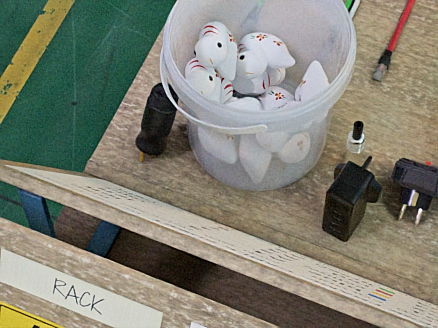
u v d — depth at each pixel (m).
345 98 1.447
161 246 1.357
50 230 1.142
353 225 1.334
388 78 1.460
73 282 1.027
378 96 1.448
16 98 2.406
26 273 1.041
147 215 1.088
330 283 1.072
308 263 1.222
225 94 1.382
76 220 1.375
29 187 1.049
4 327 1.084
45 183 1.047
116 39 2.471
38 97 2.406
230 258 1.010
